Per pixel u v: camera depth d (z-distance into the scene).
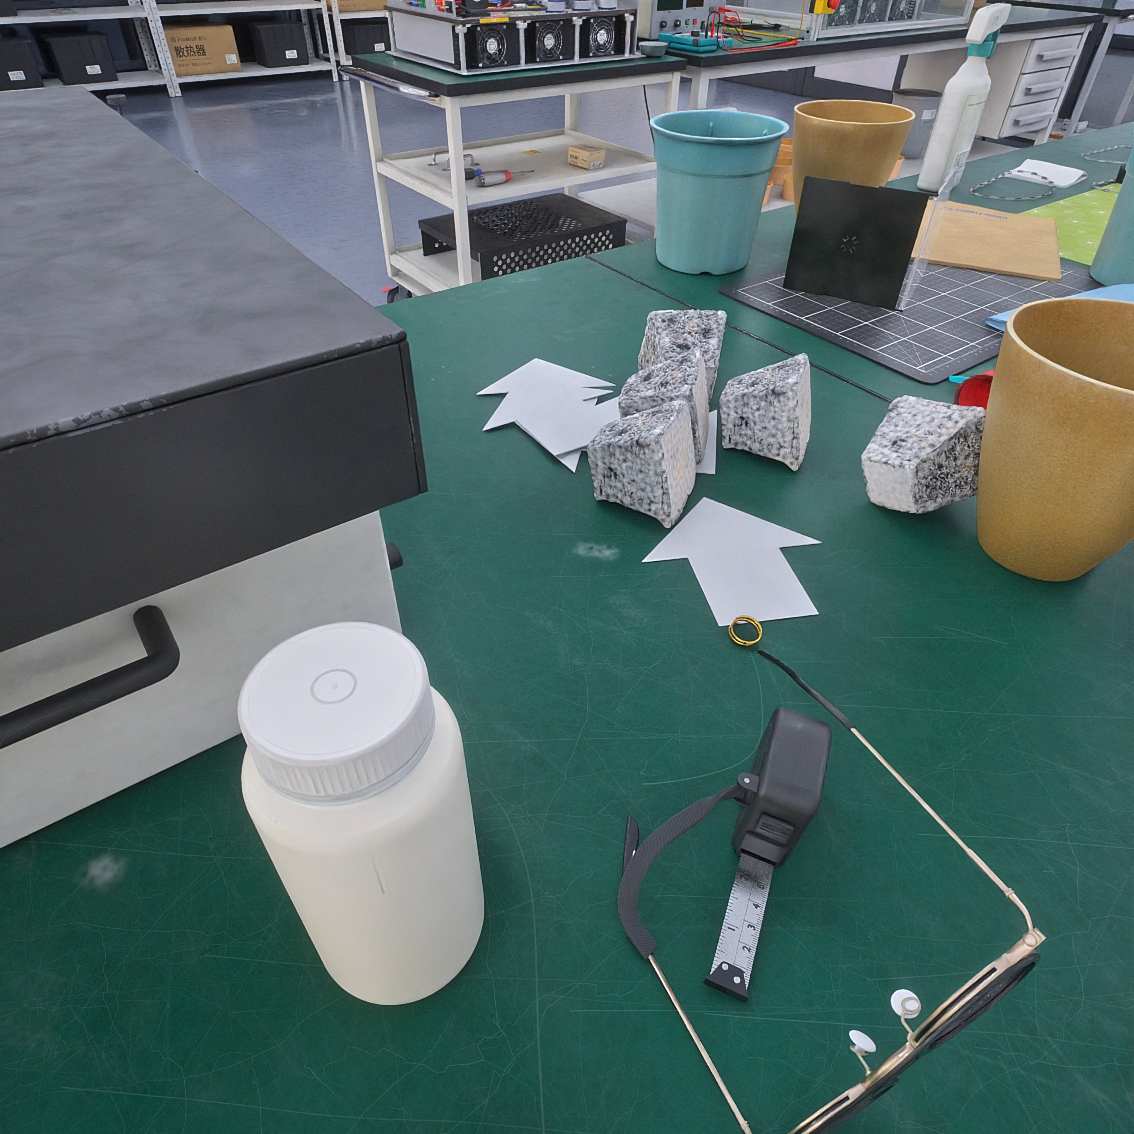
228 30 5.905
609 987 0.325
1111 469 0.435
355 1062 0.303
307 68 6.313
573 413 0.680
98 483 0.233
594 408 0.689
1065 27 3.468
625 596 0.510
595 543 0.552
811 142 0.952
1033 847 0.376
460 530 0.562
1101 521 0.464
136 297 0.286
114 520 0.242
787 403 0.592
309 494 0.279
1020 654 0.474
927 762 0.413
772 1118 0.291
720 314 0.692
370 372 0.267
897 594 0.515
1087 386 0.415
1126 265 0.904
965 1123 0.290
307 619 0.393
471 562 0.535
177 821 0.382
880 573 0.531
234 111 5.509
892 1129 0.288
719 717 0.435
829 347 0.804
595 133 5.102
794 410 0.592
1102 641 0.483
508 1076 0.300
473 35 2.055
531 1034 0.311
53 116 0.523
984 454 0.510
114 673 0.304
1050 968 0.333
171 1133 0.285
